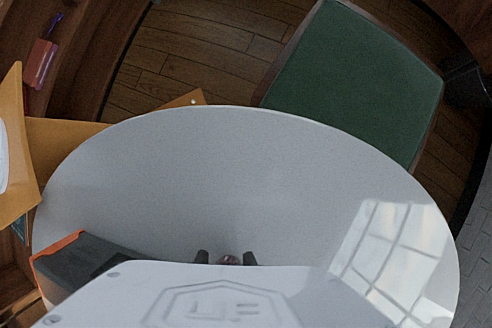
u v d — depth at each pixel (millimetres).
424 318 162
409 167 396
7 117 181
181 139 173
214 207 176
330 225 166
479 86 462
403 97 375
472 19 170
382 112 390
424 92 365
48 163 266
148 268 75
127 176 184
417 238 156
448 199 794
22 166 183
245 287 64
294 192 166
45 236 219
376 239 161
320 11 379
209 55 875
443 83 353
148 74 922
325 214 165
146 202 185
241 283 68
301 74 405
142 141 178
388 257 162
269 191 169
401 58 364
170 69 906
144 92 936
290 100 416
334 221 165
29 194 185
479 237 569
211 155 171
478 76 443
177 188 179
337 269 169
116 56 846
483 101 489
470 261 568
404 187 153
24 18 430
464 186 769
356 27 370
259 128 164
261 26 828
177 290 58
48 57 539
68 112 920
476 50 210
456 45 671
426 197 150
